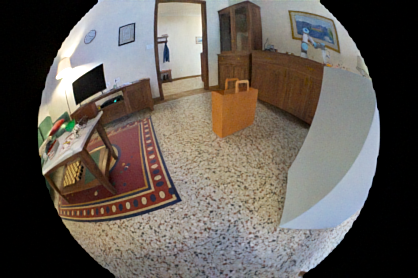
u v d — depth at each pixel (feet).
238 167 2.539
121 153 2.881
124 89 4.030
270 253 0.859
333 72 0.664
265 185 2.070
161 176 2.337
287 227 1.165
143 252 0.878
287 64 3.227
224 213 1.683
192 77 13.893
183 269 0.746
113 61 3.841
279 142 3.156
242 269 0.710
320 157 0.993
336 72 0.587
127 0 1.588
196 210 1.747
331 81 0.775
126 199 1.730
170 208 1.750
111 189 1.654
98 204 1.368
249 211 1.659
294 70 3.083
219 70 7.306
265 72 4.323
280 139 3.270
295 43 3.180
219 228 1.448
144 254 0.847
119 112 4.375
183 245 1.166
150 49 4.712
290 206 1.318
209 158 2.810
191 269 0.763
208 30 5.579
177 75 12.834
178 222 1.530
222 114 3.014
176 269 0.725
